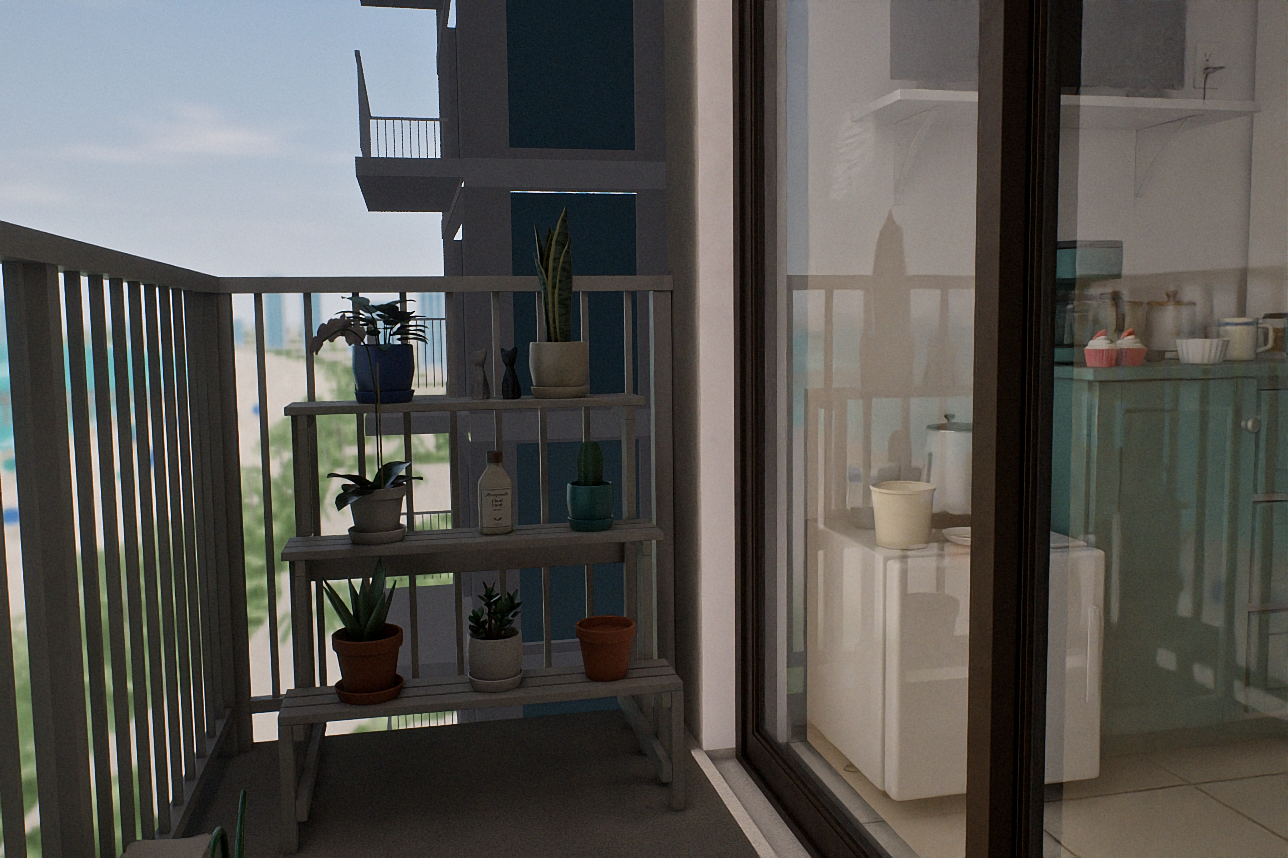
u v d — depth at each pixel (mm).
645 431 11955
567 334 2339
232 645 2372
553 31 11466
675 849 1943
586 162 11547
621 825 2039
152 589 1747
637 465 12094
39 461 1245
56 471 1250
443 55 15341
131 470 1625
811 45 2404
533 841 1980
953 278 2529
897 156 2468
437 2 14202
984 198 1315
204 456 2256
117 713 1549
